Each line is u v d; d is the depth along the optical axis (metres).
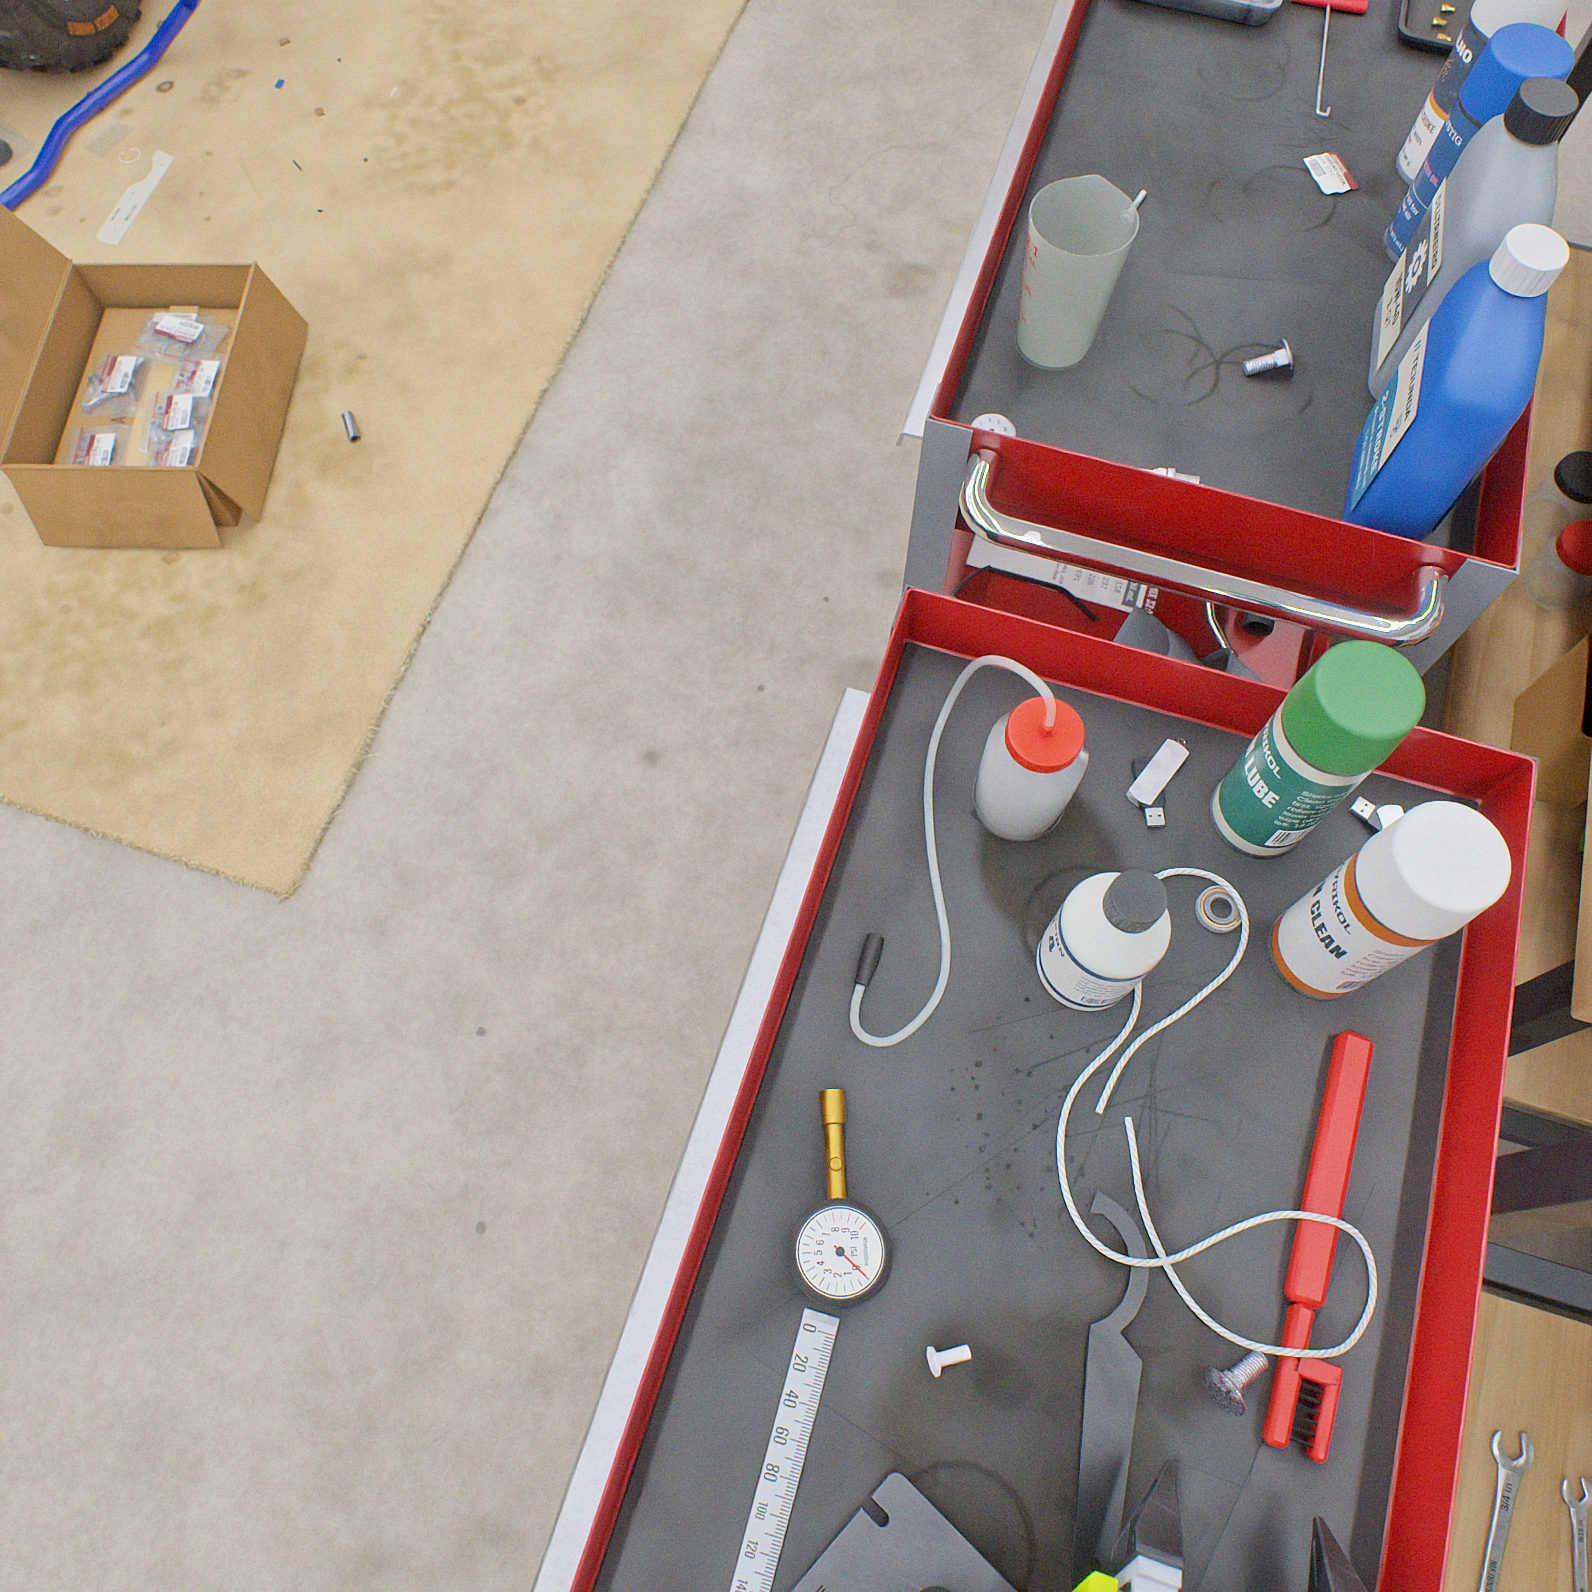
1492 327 0.804
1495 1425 1.277
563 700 1.852
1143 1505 0.661
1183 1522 0.713
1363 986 0.835
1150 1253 0.771
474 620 1.907
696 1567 0.707
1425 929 0.681
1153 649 1.393
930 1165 0.793
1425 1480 0.691
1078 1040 0.823
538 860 1.754
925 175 2.268
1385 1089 0.809
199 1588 1.408
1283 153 1.141
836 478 2.004
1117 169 1.133
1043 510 0.998
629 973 1.690
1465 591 0.921
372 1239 1.558
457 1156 1.598
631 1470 0.729
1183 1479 0.721
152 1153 1.601
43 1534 1.429
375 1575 1.413
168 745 1.823
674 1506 0.719
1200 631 1.411
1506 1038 0.755
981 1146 0.797
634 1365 0.765
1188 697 0.894
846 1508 0.717
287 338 2.060
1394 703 0.699
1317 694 0.704
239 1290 1.535
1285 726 0.743
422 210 2.238
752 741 1.823
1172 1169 0.790
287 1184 1.585
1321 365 1.042
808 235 2.211
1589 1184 0.921
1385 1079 0.811
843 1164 0.779
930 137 2.307
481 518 1.980
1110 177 1.129
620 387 2.081
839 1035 0.826
